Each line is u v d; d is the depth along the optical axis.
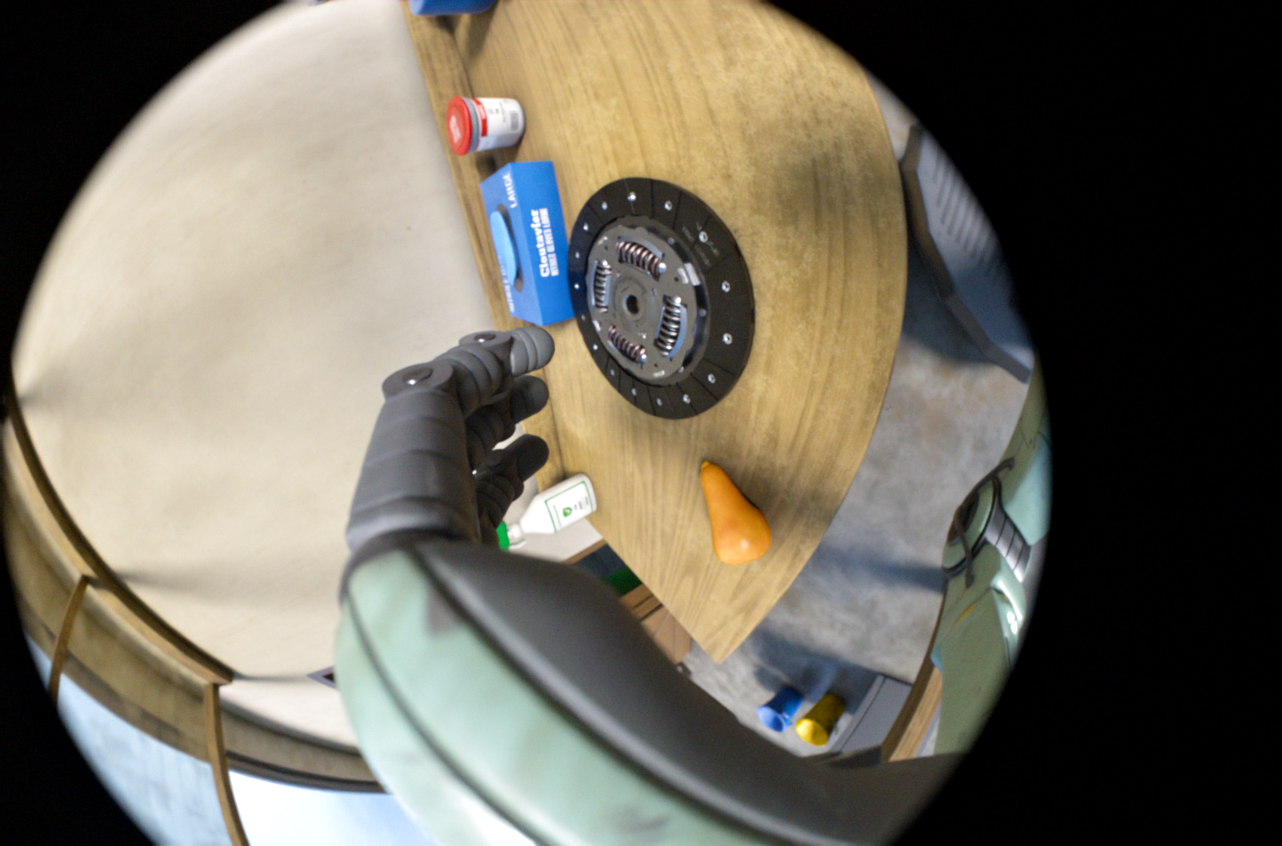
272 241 0.329
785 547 0.253
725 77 0.063
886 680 0.497
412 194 0.396
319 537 0.653
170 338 0.296
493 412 0.115
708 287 0.209
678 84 0.096
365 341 0.506
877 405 0.123
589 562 4.271
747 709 1.662
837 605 0.836
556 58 0.140
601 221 0.273
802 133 0.060
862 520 0.682
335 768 1.216
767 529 0.247
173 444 0.381
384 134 0.303
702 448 0.330
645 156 0.183
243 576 0.592
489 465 0.131
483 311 0.573
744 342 0.205
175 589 0.486
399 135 0.315
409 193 0.393
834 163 0.058
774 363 0.199
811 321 0.150
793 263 0.138
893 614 0.539
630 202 0.223
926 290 0.223
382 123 0.286
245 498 0.521
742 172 0.124
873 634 0.631
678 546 0.460
